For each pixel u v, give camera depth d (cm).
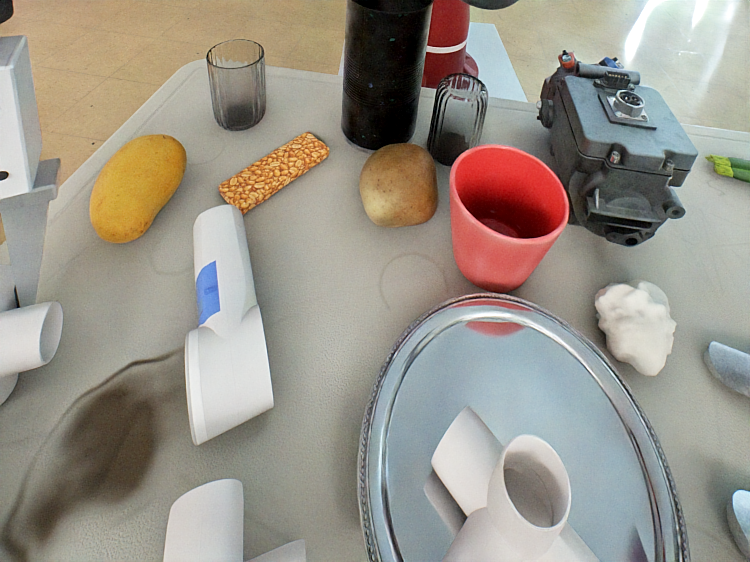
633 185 42.0
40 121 148.8
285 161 50.0
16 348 28.1
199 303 33.0
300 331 36.2
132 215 39.0
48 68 173.6
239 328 30.4
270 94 62.4
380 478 26.5
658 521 26.2
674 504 26.8
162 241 41.7
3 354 27.9
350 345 35.7
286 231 44.0
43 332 31.2
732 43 259.4
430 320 34.7
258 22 222.8
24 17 203.8
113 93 164.9
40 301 36.1
